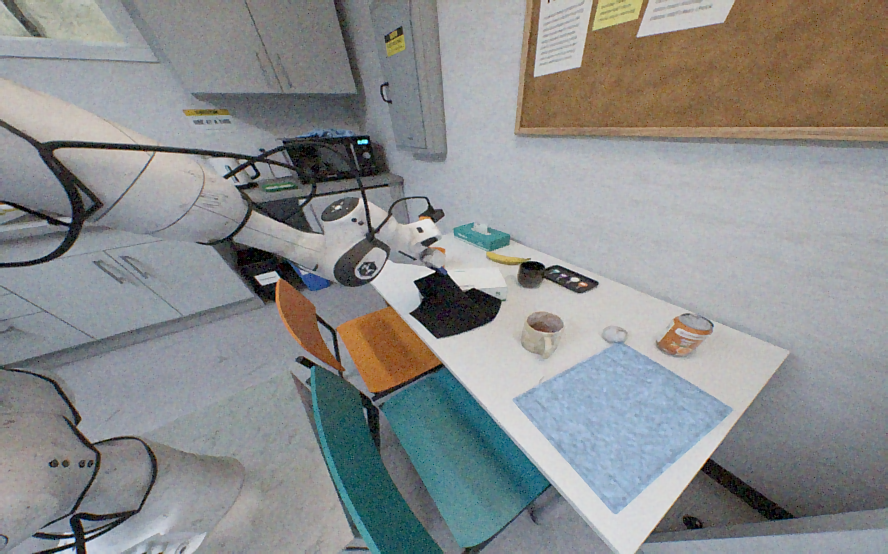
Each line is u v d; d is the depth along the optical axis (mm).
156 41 1325
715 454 866
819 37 394
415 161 1550
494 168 1067
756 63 448
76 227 210
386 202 1817
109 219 228
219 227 287
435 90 1081
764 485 784
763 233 544
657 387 512
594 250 876
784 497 754
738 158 524
